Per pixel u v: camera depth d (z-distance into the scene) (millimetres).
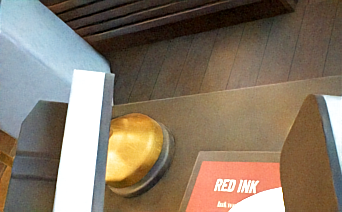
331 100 100
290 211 108
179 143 610
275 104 556
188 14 2191
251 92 585
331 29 1874
